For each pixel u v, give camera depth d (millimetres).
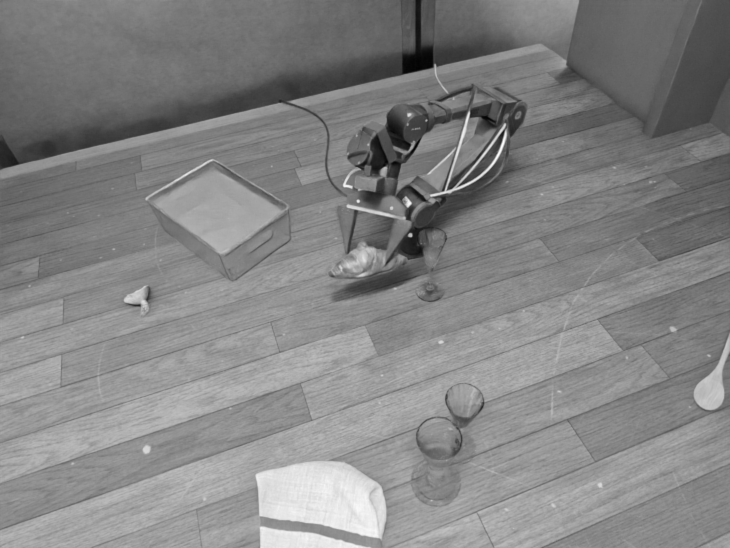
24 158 1670
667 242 1242
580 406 978
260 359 1083
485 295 1164
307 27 1700
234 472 928
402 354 1073
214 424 991
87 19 1476
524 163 1469
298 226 1344
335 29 1735
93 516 889
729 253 1209
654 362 1031
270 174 1494
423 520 859
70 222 1401
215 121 1695
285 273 1238
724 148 1469
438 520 858
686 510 847
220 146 1600
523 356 1056
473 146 1181
